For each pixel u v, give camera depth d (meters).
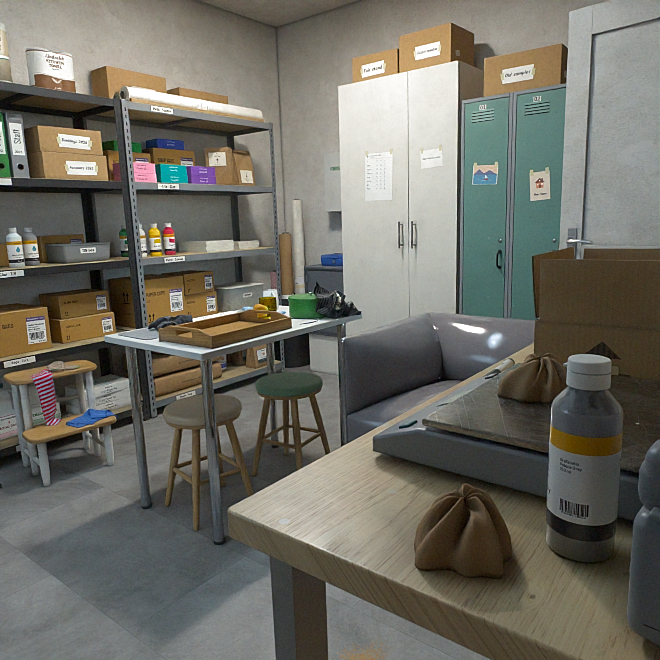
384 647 1.560
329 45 4.310
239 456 2.302
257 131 4.143
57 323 3.130
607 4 2.448
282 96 4.676
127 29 3.599
